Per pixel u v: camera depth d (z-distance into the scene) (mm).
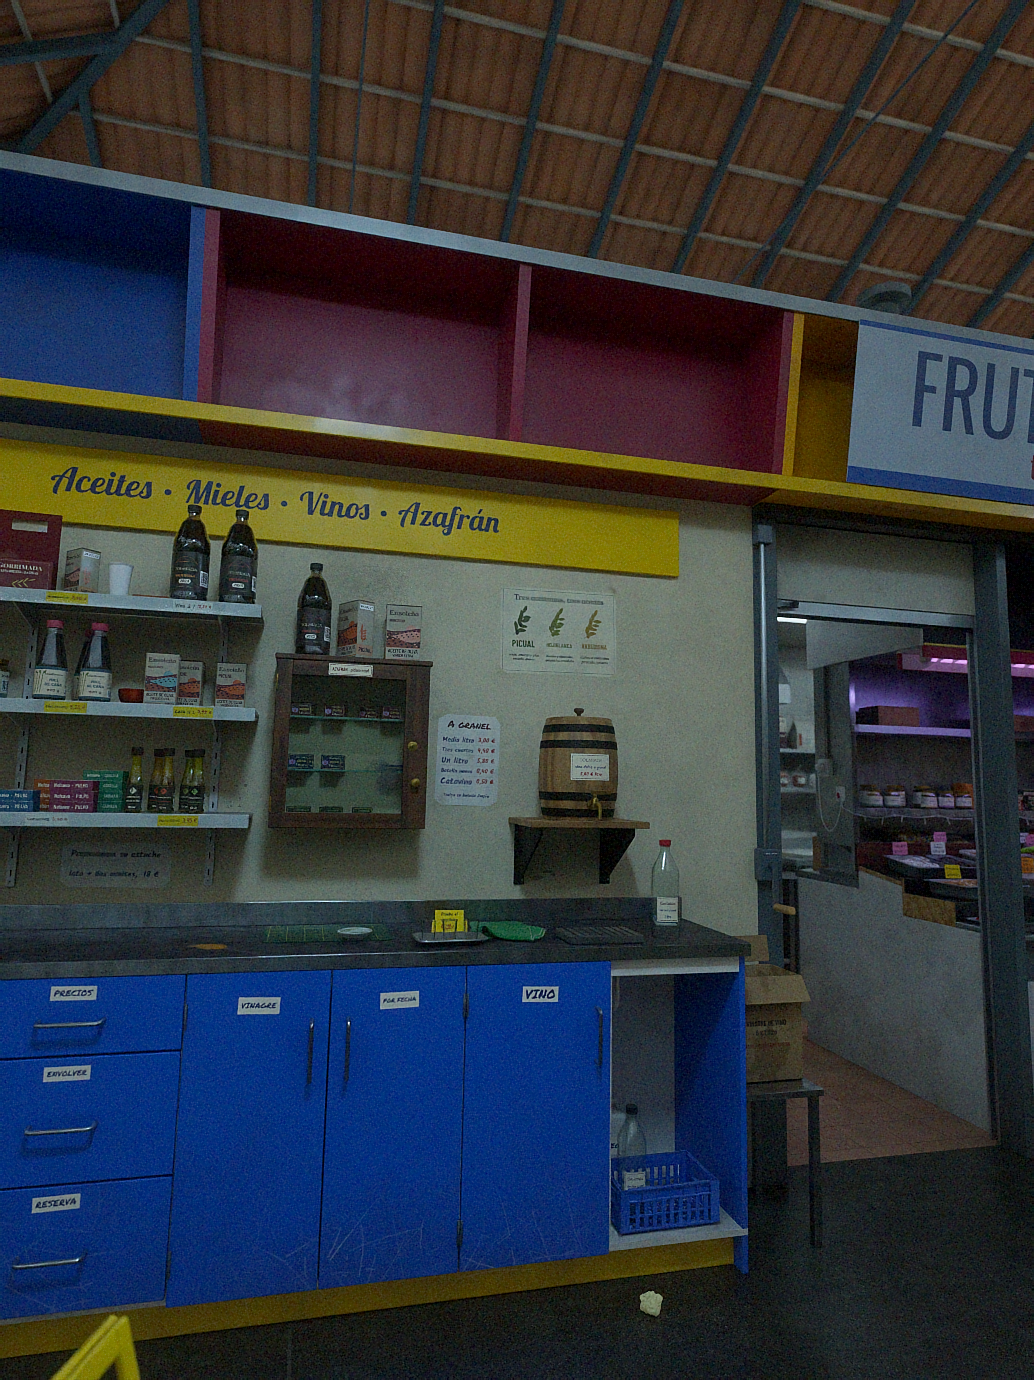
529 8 8575
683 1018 2719
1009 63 9383
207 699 2547
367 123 9381
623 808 2836
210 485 2600
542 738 2640
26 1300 1863
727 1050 2435
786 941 5853
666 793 2881
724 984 2471
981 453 3077
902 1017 3791
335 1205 2042
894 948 3865
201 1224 1965
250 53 8701
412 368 2827
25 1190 1887
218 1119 2000
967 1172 2941
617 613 2913
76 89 8704
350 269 2719
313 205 9945
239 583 2400
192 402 2430
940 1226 2570
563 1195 2179
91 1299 1894
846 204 10677
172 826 2253
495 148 9728
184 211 2458
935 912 3632
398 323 2833
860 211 10773
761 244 10989
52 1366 1877
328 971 2100
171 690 2317
